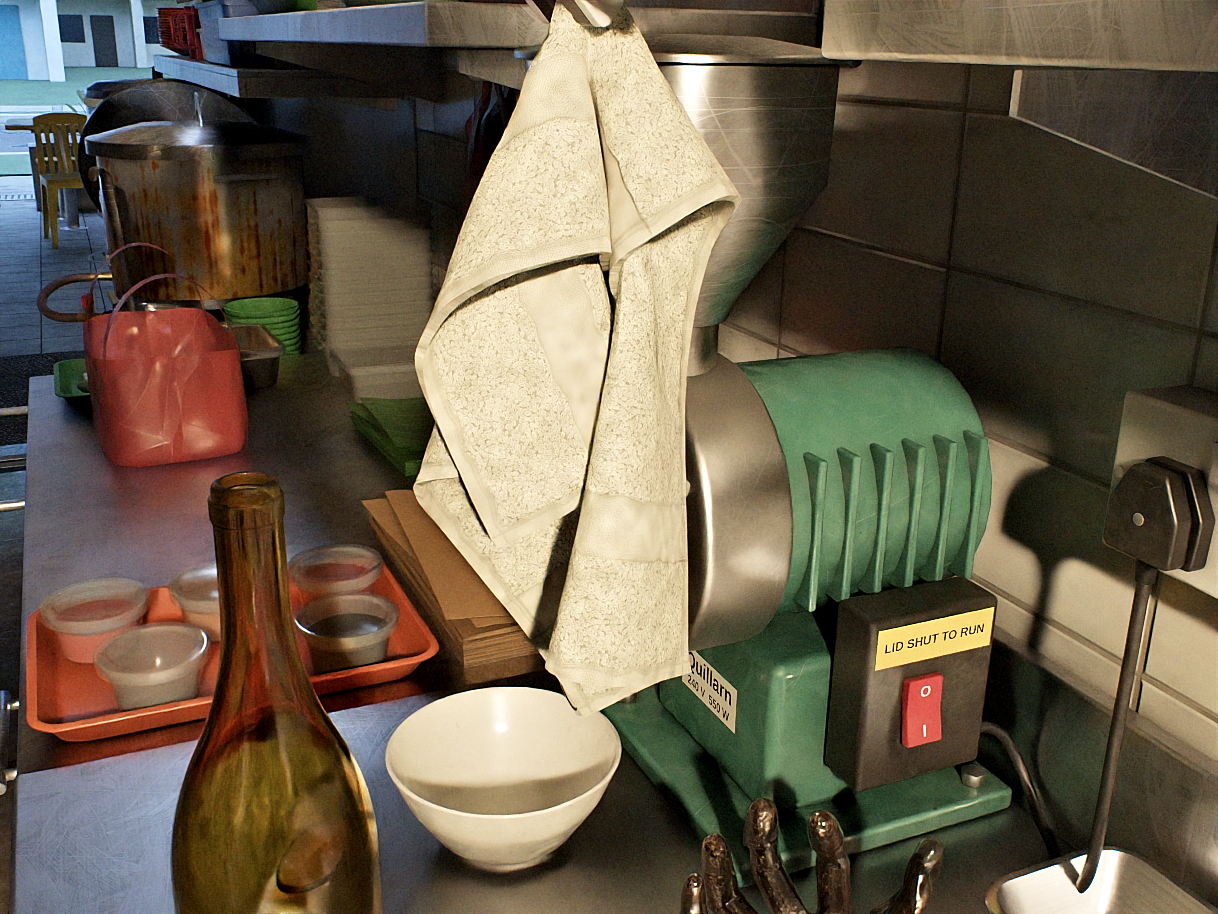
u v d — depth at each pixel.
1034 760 0.747
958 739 0.711
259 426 1.520
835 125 0.890
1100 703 0.694
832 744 0.705
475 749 0.768
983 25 0.359
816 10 0.886
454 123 1.730
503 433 0.526
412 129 1.921
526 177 0.479
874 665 0.664
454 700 0.768
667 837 0.730
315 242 2.783
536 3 0.496
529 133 0.483
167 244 1.993
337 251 2.568
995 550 0.784
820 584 0.686
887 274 0.854
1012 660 0.755
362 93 1.863
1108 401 0.683
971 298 0.777
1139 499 0.583
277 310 2.021
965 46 0.367
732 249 0.608
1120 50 0.314
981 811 0.750
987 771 0.774
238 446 1.410
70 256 7.624
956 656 0.689
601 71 0.501
